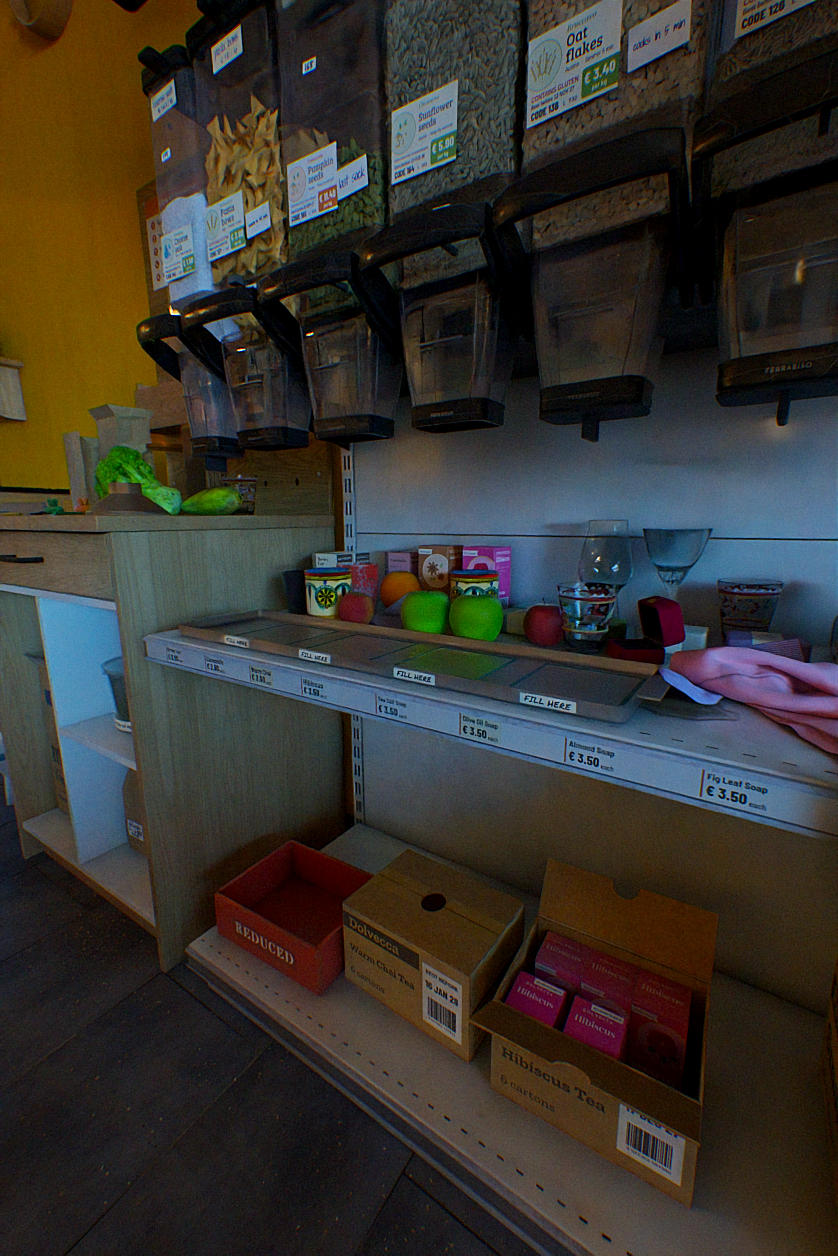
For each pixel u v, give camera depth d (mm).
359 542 1215
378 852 1253
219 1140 788
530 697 516
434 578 1021
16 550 1112
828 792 367
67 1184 741
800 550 760
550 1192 629
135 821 1250
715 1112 712
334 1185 735
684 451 819
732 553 807
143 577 941
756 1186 636
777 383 414
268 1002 871
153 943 1146
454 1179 730
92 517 868
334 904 1075
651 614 711
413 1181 738
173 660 815
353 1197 722
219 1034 945
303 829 1353
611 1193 629
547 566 974
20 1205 721
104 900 1276
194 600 1027
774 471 761
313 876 1133
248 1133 796
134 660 945
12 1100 847
